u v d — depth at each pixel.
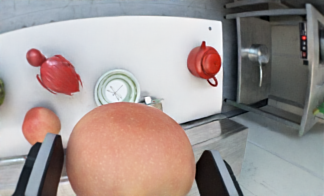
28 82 0.300
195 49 0.428
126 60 0.384
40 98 0.319
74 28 0.320
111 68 0.373
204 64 0.407
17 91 0.292
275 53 1.714
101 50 0.355
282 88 1.713
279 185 0.724
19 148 0.312
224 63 1.663
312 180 0.668
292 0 0.884
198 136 0.424
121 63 0.380
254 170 0.892
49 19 0.960
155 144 0.076
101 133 0.076
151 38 0.396
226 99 1.749
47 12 0.940
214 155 0.091
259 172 0.865
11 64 0.274
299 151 0.962
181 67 0.445
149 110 0.096
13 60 0.275
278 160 0.930
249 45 1.497
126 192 0.065
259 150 1.079
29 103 0.309
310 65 0.862
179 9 1.343
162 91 0.438
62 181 0.267
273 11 1.050
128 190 0.065
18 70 0.285
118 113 0.087
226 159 0.431
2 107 0.280
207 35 0.458
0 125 0.282
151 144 0.076
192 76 0.465
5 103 0.282
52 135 0.074
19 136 0.309
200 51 0.412
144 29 0.384
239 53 1.475
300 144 1.039
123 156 0.069
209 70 0.411
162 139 0.080
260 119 1.566
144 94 0.419
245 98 1.615
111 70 0.352
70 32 0.318
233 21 1.610
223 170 0.083
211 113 0.523
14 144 0.305
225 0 1.516
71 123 0.360
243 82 1.554
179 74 0.447
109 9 1.123
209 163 0.090
